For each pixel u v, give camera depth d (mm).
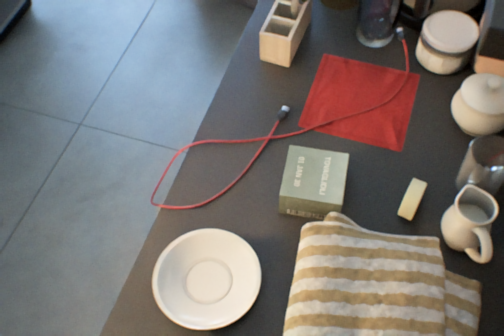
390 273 792
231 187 905
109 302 1759
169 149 2054
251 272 813
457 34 984
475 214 825
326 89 1008
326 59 1045
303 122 970
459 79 1018
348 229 830
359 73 1026
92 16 2407
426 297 779
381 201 890
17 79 2228
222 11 2421
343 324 751
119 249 1851
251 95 1003
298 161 869
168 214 880
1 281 1798
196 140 953
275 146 946
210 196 897
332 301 765
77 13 2417
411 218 857
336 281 780
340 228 826
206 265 829
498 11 340
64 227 1894
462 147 942
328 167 863
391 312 764
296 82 1018
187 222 873
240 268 821
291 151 879
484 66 1002
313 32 1082
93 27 2374
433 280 792
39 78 2231
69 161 2029
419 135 955
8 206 1937
